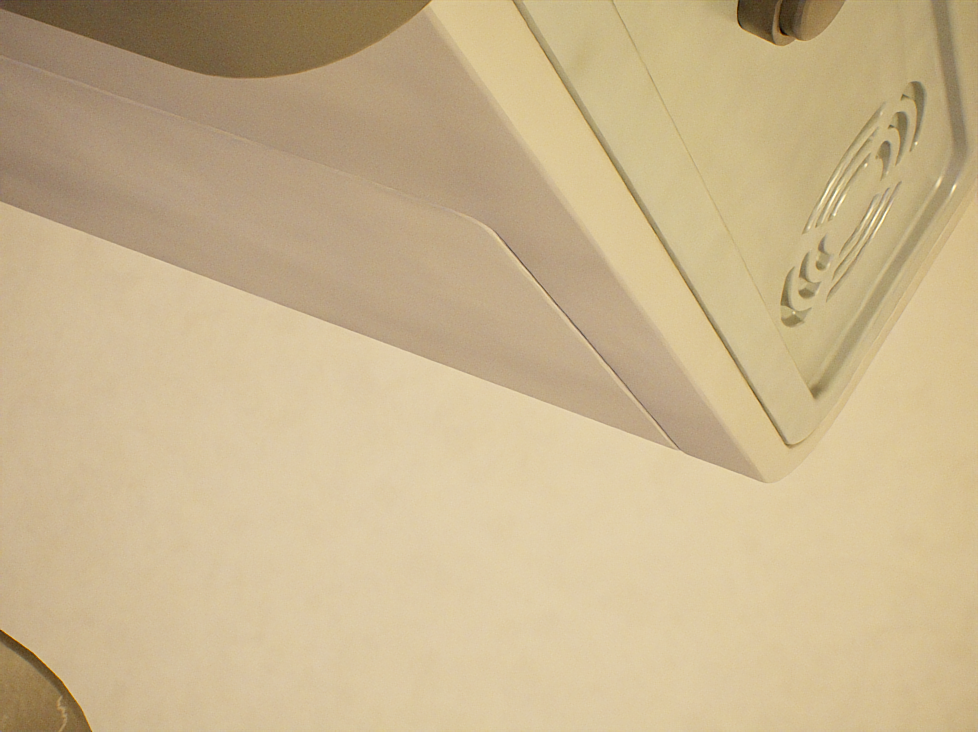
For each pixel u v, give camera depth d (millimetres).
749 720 359
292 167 174
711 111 170
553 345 208
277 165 176
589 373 216
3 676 101
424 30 120
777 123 186
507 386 251
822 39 185
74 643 417
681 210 168
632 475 381
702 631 367
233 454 415
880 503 361
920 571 355
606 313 180
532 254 169
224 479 415
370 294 225
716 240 179
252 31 77
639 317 176
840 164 211
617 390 219
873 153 218
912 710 349
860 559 360
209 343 426
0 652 101
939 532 356
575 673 374
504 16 123
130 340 434
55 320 443
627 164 153
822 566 362
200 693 402
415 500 397
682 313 182
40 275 448
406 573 393
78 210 255
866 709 352
